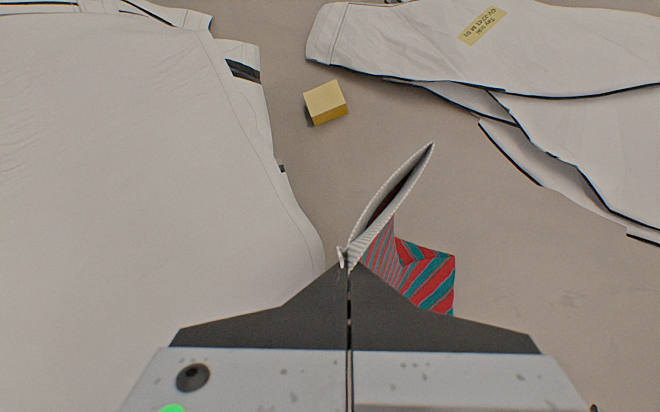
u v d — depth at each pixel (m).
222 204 0.286
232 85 0.345
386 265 0.269
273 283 0.275
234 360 0.066
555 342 0.358
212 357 0.067
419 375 0.062
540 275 0.380
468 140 0.443
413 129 0.461
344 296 0.095
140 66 0.346
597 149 0.389
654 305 0.353
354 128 0.477
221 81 0.345
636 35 0.417
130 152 0.309
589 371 0.346
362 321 0.080
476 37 0.431
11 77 0.342
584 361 0.349
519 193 0.411
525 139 0.428
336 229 0.437
